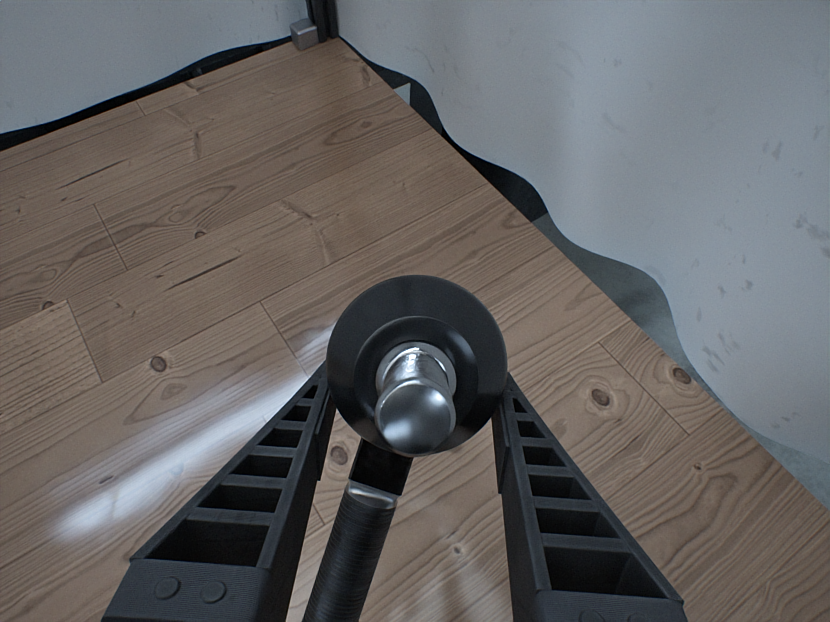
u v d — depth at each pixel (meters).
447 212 0.420
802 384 0.286
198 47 0.511
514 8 0.343
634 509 0.308
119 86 0.488
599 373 0.350
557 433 0.330
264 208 0.423
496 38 0.365
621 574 0.126
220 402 0.342
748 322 0.300
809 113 0.244
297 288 0.385
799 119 0.250
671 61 0.275
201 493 0.132
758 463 0.320
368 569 0.183
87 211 0.423
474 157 1.363
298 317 0.373
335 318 0.372
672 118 0.296
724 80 0.269
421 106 0.958
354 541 0.180
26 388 0.347
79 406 0.341
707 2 0.248
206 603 0.107
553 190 0.405
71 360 0.357
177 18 0.481
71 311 0.377
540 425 0.161
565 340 0.363
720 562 0.293
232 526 0.125
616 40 0.297
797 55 0.242
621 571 0.125
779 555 0.295
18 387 0.348
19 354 0.360
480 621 0.280
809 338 0.270
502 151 0.432
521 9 0.341
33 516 0.307
